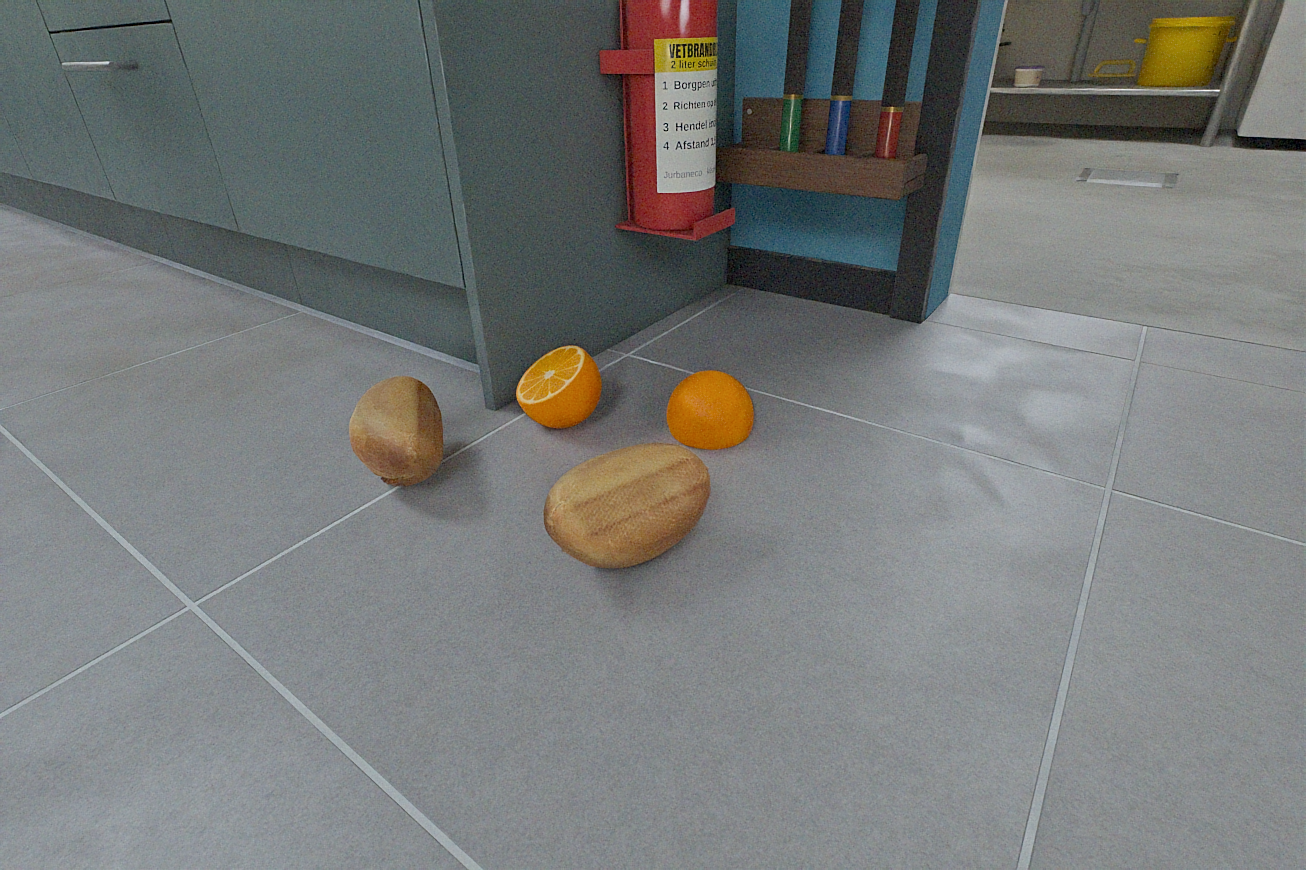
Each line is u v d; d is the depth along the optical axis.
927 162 0.943
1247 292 1.119
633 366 0.942
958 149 0.948
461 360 0.950
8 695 0.488
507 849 0.384
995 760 0.421
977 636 0.507
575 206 0.858
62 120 1.318
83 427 0.838
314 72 0.778
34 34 1.226
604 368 0.941
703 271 1.156
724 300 1.163
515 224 0.785
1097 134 2.737
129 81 1.073
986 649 0.496
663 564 0.589
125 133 1.165
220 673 0.499
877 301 1.078
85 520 0.670
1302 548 0.579
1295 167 2.021
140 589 0.581
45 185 1.763
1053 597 0.539
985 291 1.163
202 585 0.582
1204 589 0.541
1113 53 2.861
